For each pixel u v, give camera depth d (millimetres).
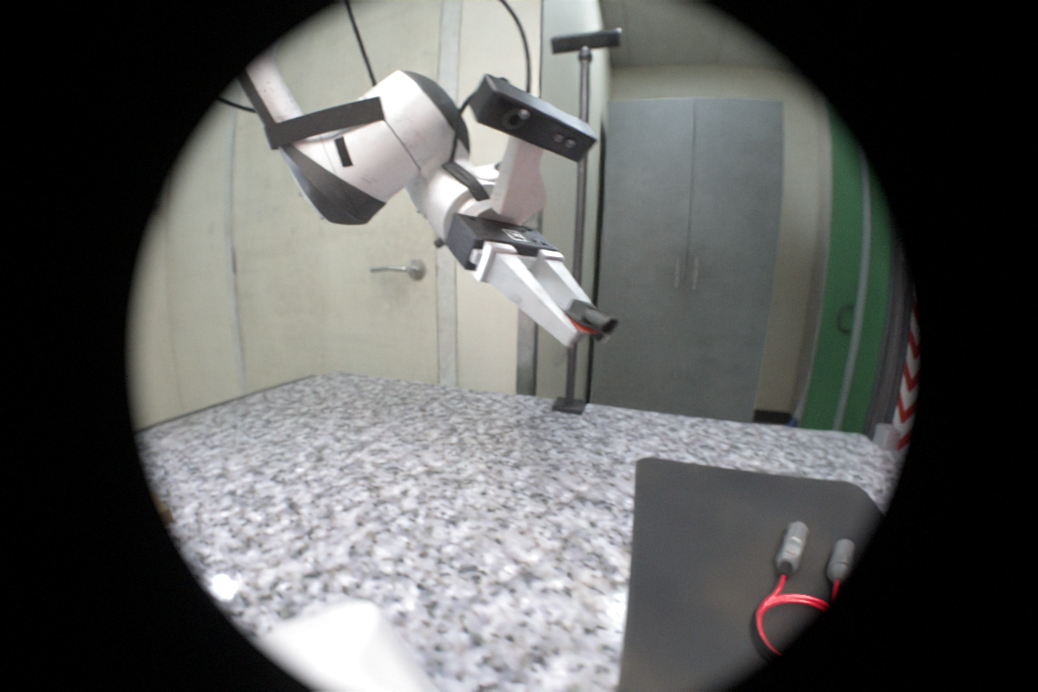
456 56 815
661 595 261
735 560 294
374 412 639
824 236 2019
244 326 1273
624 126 1796
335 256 1062
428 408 668
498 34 783
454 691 187
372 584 267
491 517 363
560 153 317
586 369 2159
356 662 82
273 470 423
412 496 393
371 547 309
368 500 380
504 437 554
